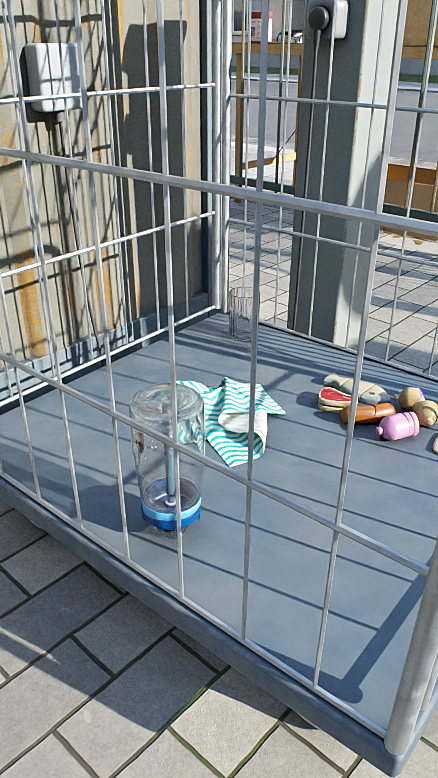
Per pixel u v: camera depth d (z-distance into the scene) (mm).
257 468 926
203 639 686
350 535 488
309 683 607
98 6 1210
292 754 722
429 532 806
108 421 1036
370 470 923
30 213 960
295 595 714
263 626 676
